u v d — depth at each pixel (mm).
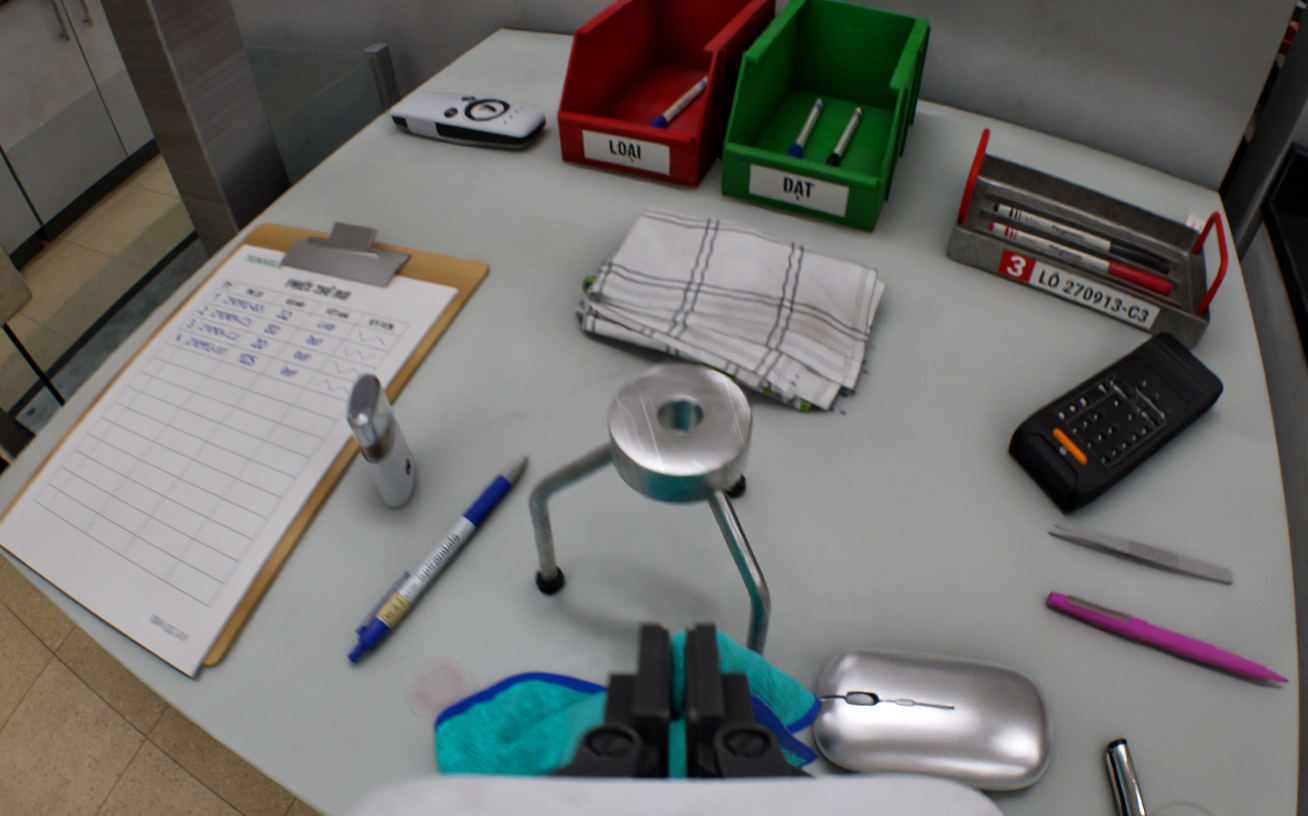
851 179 510
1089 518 378
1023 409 430
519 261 532
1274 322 518
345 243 538
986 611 348
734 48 564
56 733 1035
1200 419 418
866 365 457
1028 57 607
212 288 528
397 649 349
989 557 368
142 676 335
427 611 362
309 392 453
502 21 823
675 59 715
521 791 103
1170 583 348
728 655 200
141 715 1070
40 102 1766
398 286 514
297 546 387
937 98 680
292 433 432
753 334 443
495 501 395
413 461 415
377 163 634
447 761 302
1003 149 624
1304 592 381
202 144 576
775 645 345
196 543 383
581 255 533
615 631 353
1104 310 477
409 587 360
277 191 678
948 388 442
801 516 390
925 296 496
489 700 329
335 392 452
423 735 321
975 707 293
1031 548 369
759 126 614
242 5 952
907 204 566
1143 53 548
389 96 911
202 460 421
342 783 305
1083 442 384
